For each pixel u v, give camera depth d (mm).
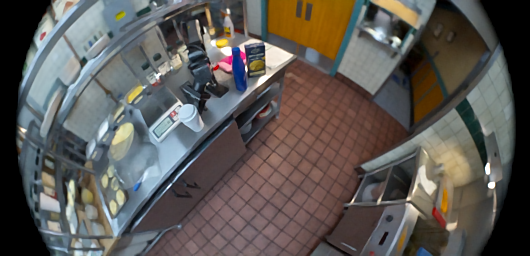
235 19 2225
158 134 593
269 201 1307
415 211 412
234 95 753
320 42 1885
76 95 672
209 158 872
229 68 832
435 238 253
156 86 819
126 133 579
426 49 1610
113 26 705
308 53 2199
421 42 1874
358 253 526
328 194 1322
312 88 2001
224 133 848
